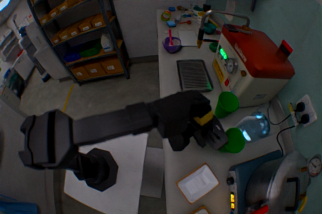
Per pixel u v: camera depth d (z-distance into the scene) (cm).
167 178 37.7
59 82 194.3
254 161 30.8
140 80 176.5
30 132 11.9
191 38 77.1
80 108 158.3
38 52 116.3
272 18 33.9
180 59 66.7
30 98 183.5
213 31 77.2
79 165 31.5
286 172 15.3
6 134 39.6
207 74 57.6
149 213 90.2
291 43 27.9
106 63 151.7
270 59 27.8
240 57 34.0
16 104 160.9
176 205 32.1
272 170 19.9
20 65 179.0
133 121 18.3
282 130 36.3
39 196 55.1
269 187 16.3
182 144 28.8
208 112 23.5
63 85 187.9
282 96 40.6
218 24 93.2
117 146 52.4
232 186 30.5
